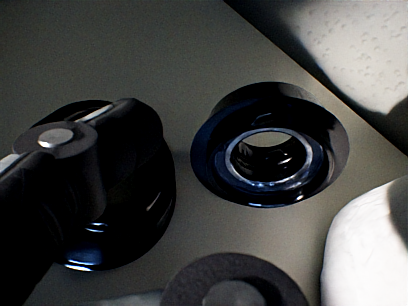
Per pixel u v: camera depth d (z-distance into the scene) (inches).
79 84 5.24
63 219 2.54
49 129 3.06
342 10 6.60
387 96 7.42
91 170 2.93
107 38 5.70
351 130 7.37
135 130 3.39
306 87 7.25
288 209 6.02
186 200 5.31
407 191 5.01
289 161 5.29
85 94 5.22
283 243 5.75
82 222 2.88
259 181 5.26
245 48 6.91
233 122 4.38
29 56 5.07
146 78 5.75
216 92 6.24
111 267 4.36
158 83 5.81
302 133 4.53
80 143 2.89
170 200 4.48
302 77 7.30
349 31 6.82
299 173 5.08
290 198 5.28
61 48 5.31
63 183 2.61
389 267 4.57
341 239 5.59
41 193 2.44
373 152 7.42
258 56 6.98
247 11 7.44
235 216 5.56
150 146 3.56
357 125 7.50
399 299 4.34
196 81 6.14
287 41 7.53
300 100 4.12
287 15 7.12
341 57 7.26
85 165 2.86
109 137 3.17
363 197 5.95
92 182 2.97
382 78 7.19
